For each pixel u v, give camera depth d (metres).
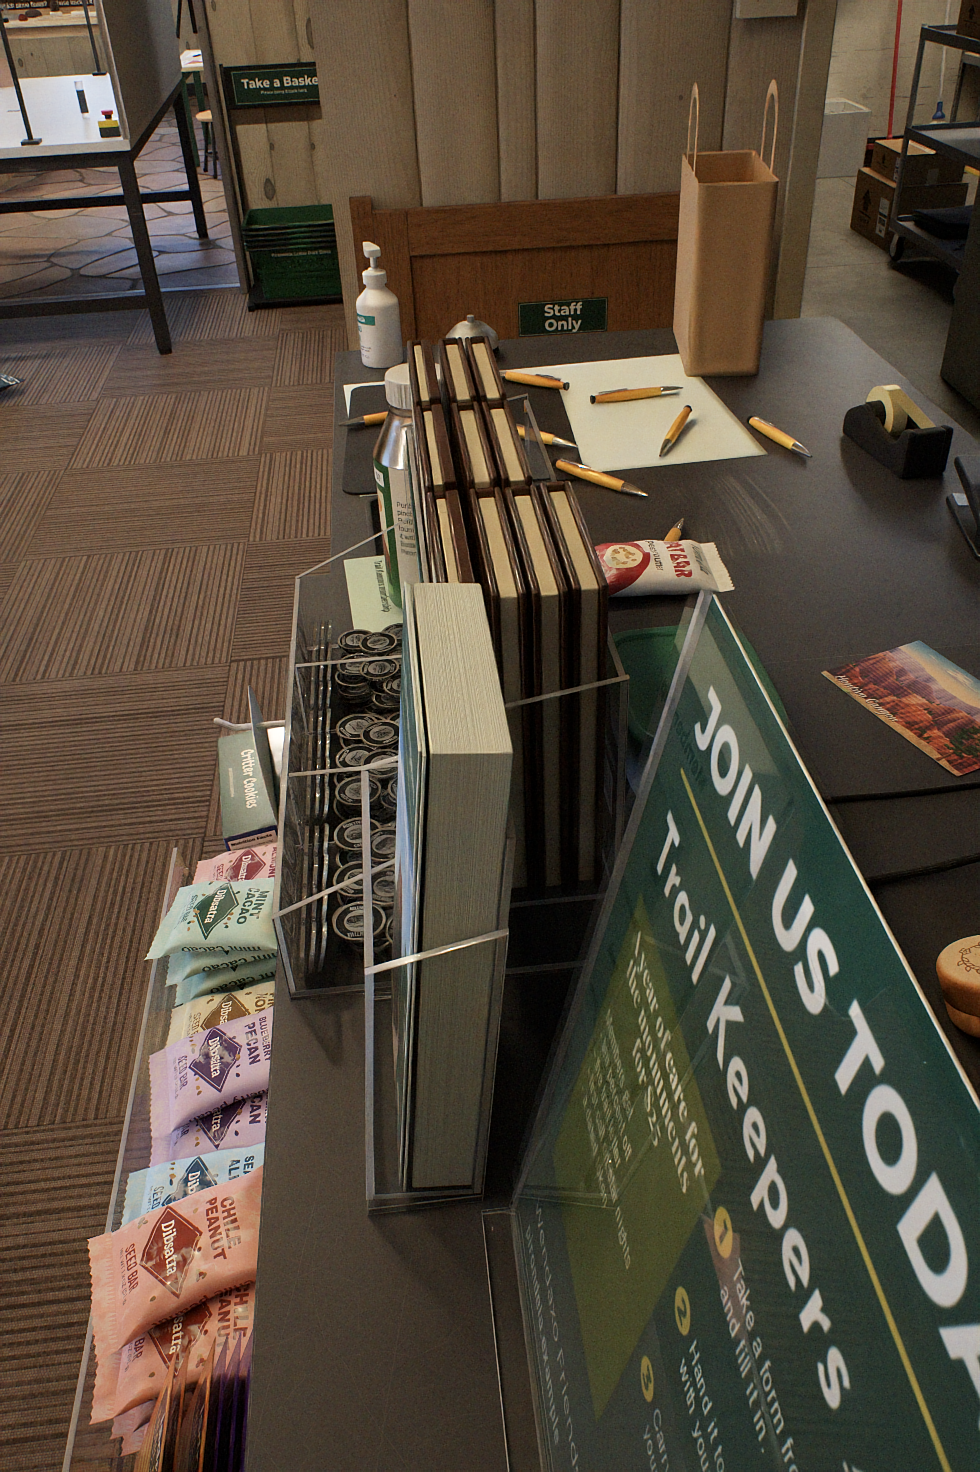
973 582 1.128
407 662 0.381
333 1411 0.394
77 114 4.398
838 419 1.470
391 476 0.747
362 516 1.298
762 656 1.037
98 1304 0.552
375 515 1.282
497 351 1.703
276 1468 0.381
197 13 4.346
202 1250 0.551
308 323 4.596
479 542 0.462
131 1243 0.564
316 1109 0.492
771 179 1.503
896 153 4.997
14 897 2.014
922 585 1.127
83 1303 1.428
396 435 0.737
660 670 0.665
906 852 0.752
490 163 2.389
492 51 2.268
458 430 0.554
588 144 2.387
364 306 1.639
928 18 6.365
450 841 0.344
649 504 1.294
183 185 6.859
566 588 0.428
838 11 6.298
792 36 2.308
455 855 0.348
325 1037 0.523
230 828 0.855
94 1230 1.505
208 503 3.280
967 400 3.679
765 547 1.202
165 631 2.721
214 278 5.185
